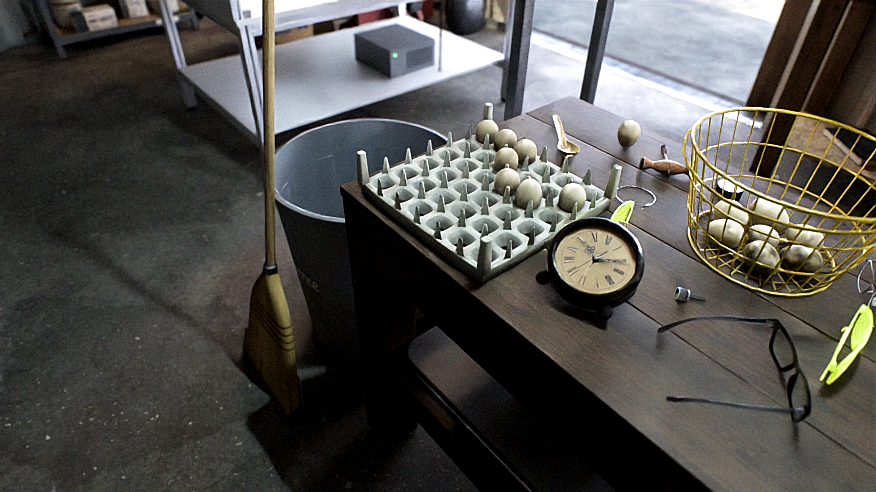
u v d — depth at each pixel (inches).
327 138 61.43
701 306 29.70
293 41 121.07
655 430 23.73
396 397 47.62
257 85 80.74
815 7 95.94
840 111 100.13
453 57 114.66
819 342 27.77
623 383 25.66
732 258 32.89
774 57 110.99
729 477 22.06
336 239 49.06
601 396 25.09
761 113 117.40
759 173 97.34
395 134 62.56
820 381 25.85
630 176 39.99
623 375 26.03
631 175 40.10
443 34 125.98
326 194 64.73
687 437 23.48
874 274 31.94
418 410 44.67
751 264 31.07
